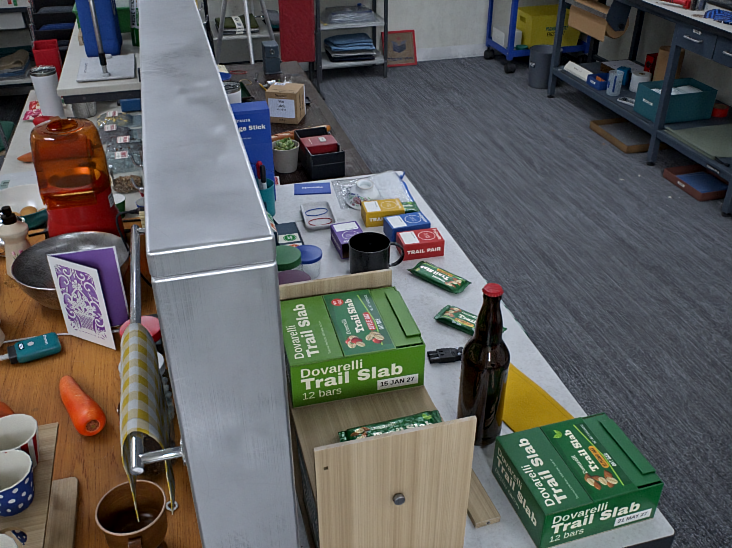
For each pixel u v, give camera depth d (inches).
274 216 73.30
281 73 121.73
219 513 28.31
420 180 159.71
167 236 22.57
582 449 42.19
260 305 23.82
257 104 71.95
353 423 38.12
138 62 76.84
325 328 40.11
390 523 35.28
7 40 202.28
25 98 207.21
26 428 40.72
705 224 142.10
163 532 39.95
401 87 214.21
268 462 27.59
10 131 138.38
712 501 84.90
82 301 56.10
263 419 26.41
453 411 49.26
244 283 23.22
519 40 228.83
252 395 25.69
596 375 104.03
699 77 185.16
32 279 63.17
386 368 39.16
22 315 61.64
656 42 199.44
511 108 198.55
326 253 67.07
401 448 32.73
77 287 55.48
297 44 195.54
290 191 78.16
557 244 135.73
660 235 138.47
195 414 25.45
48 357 56.84
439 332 56.78
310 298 42.60
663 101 157.75
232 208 24.16
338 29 224.98
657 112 160.22
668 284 124.05
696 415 97.04
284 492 28.67
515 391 50.65
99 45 70.07
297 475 43.93
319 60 214.20
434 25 232.41
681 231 139.76
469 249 134.30
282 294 42.67
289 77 119.85
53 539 41.88
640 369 105.11
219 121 31.03
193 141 29.14
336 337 39.43
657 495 40.55
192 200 24.67
